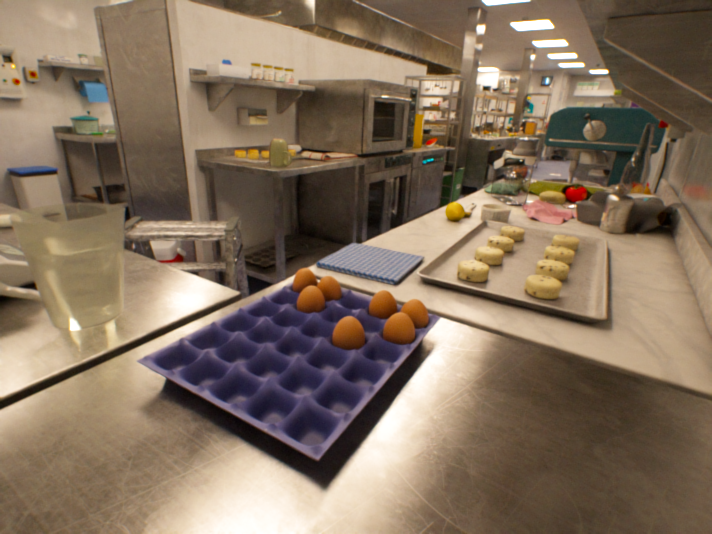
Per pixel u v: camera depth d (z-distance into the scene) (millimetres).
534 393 475
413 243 1011
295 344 530
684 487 360
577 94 12741
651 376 520
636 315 678
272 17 5015
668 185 1664
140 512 318
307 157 2683
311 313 578
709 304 664
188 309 639
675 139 1758
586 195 1607
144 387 459
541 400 464
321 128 3000
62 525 306
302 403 404
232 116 2634
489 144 6064
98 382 464
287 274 2529
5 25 3620
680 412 454
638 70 1065
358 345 506
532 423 428
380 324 576
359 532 310
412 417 429
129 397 442
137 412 421
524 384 490
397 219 3696
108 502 325
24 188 3784
